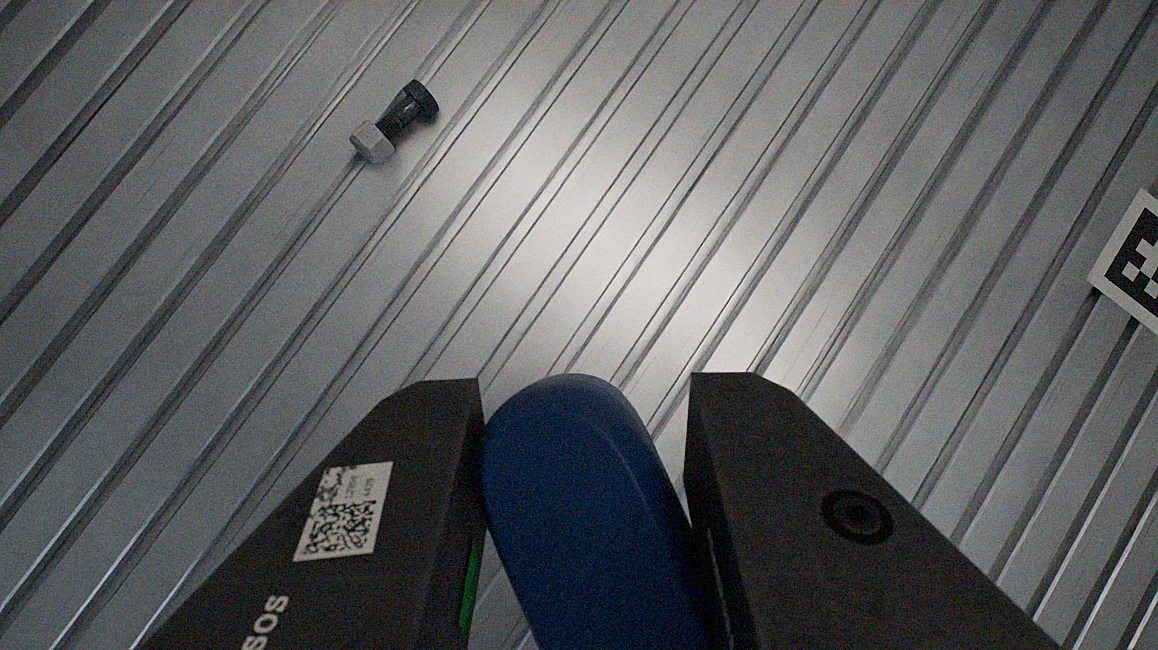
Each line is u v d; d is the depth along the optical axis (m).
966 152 0.416
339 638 0.064
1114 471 0.414
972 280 0.410
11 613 0.342
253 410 0.353
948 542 0.071
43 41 0.353
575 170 0.384
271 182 0.374
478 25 0.383
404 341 0.365
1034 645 0.060
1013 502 0.403
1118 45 0.435
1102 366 0.417
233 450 0.350
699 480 0.094
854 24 0.426
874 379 0.405
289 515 0.078
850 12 0.413
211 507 0.347
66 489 0.339
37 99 0.350
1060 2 0.432
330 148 0.367
